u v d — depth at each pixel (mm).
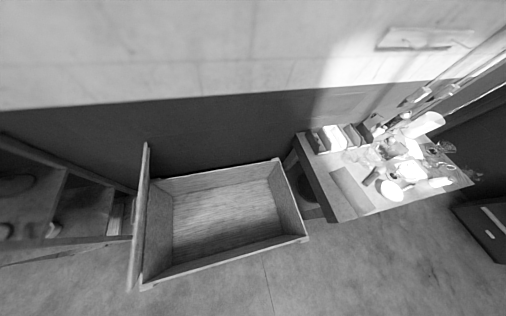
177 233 1384
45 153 712
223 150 1114
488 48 790
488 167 1813
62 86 488
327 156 1033
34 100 506
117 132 718
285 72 635
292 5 437
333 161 1017
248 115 827
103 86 517
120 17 379
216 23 434
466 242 1711
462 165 2006
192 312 1209
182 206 1504
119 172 1053
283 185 1306
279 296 1312
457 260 1605
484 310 1409
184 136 862
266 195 1647
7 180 740
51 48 401
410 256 1579
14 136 611
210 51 496
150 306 1202
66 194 1061
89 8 354
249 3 412
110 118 639
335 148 1071
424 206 1885
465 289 1479
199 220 1456
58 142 690
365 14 504
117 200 1432
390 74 795
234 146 1099
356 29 542
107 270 1284
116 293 1219
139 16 385
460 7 558
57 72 451
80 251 1215
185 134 848
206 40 466
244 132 966
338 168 993
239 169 1297
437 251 1631
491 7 586
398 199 877
